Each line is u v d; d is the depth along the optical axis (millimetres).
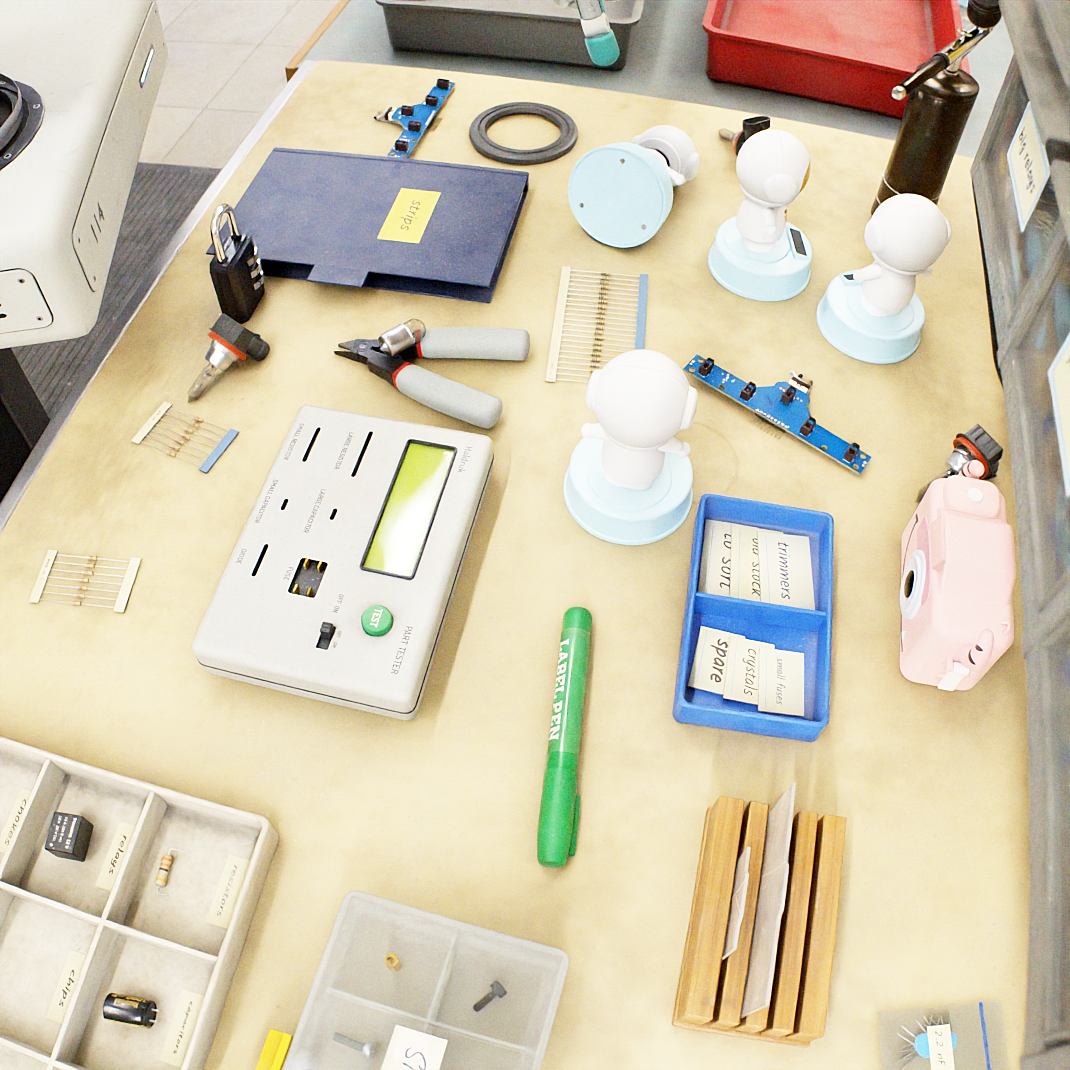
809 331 635
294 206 676
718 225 696
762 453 574
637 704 482
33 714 468
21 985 387
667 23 958
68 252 465
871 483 563
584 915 421
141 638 496
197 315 634
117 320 632
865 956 410
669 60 911
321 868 431
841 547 537
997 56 963
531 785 457
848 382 609
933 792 455
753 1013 369
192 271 660
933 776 460
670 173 675
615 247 678
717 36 843
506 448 572
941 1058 375
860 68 830
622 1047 388
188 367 607
